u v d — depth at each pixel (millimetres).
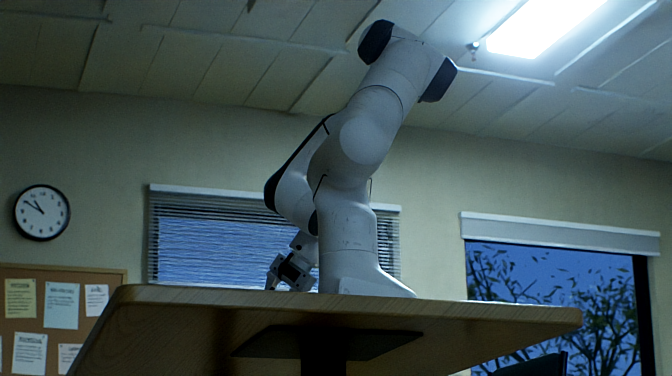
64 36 5463
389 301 1626
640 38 5679
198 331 1698
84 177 6075
